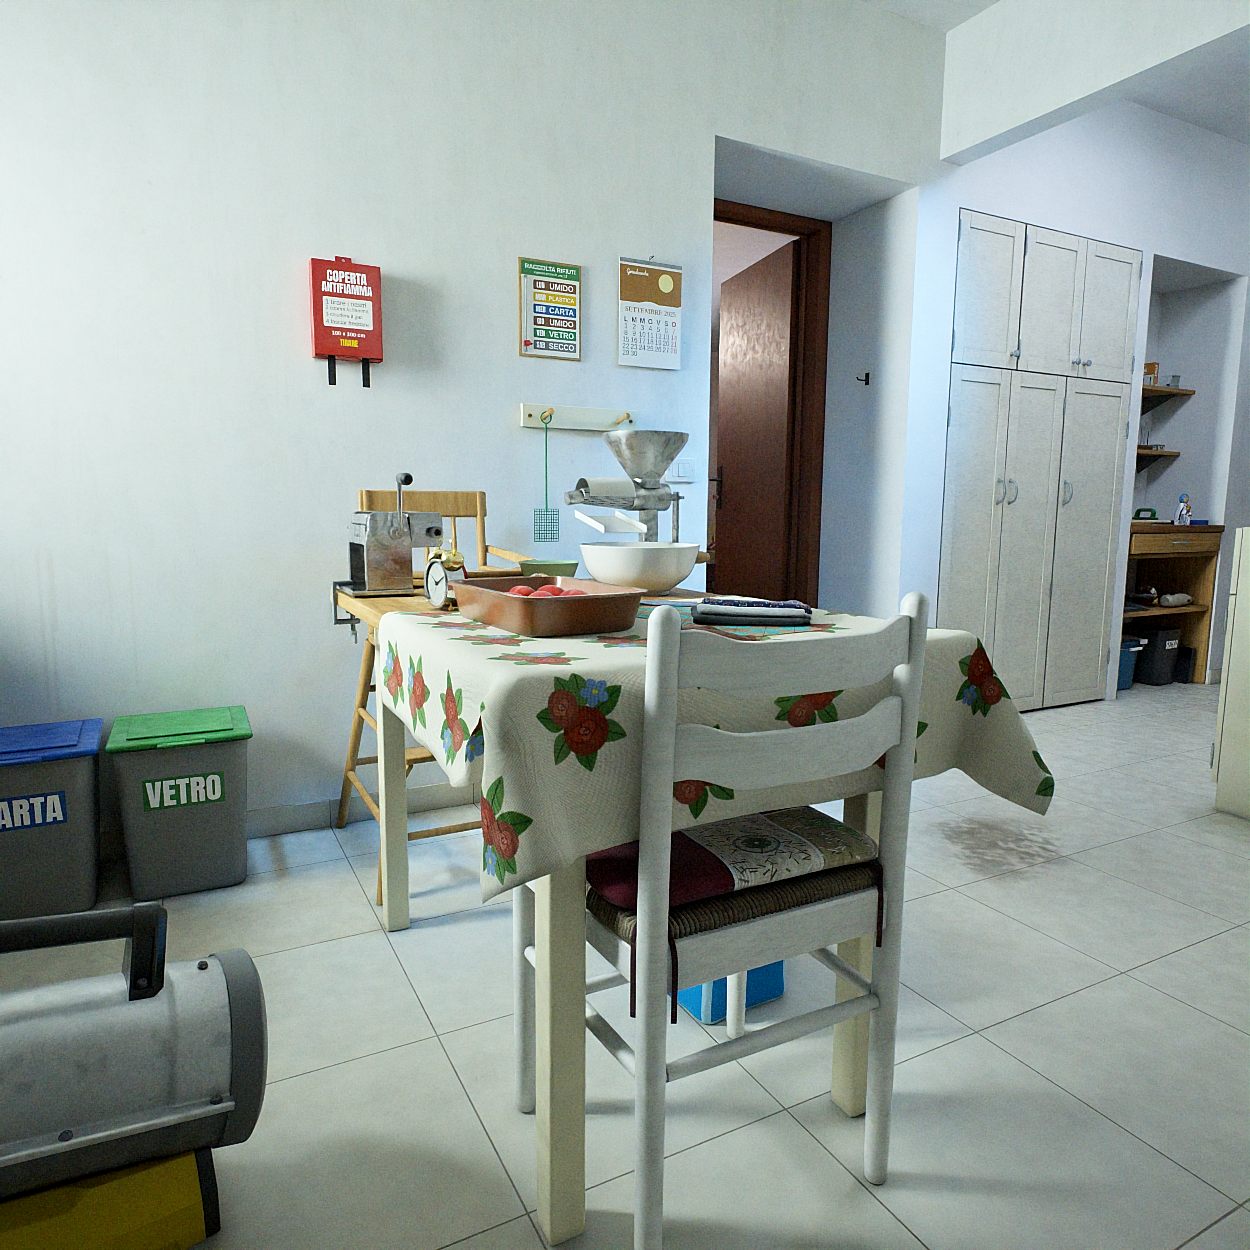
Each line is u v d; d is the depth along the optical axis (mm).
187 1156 1053
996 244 3474
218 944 1815
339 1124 1292
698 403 2902
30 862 1878
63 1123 948
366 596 1677
